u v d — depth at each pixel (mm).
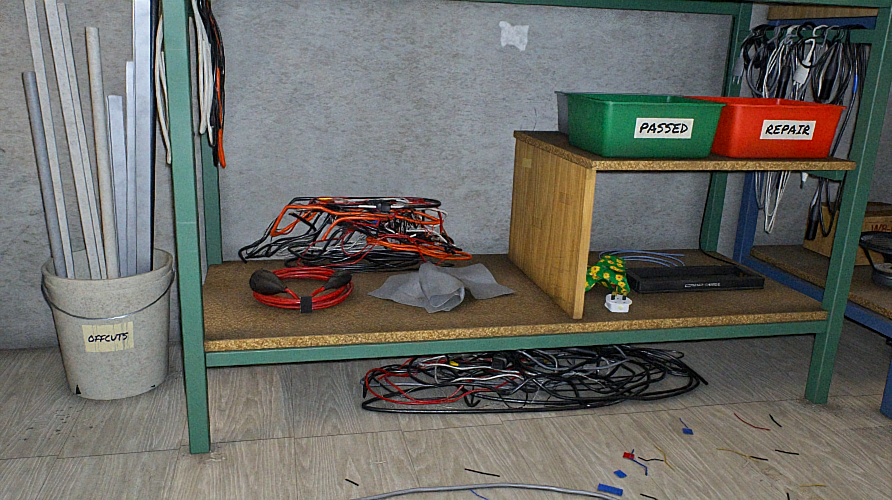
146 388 1429
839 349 1777
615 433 1346
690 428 1375
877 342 1831
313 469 1197
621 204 1826
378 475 1187
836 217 1801
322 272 1492
